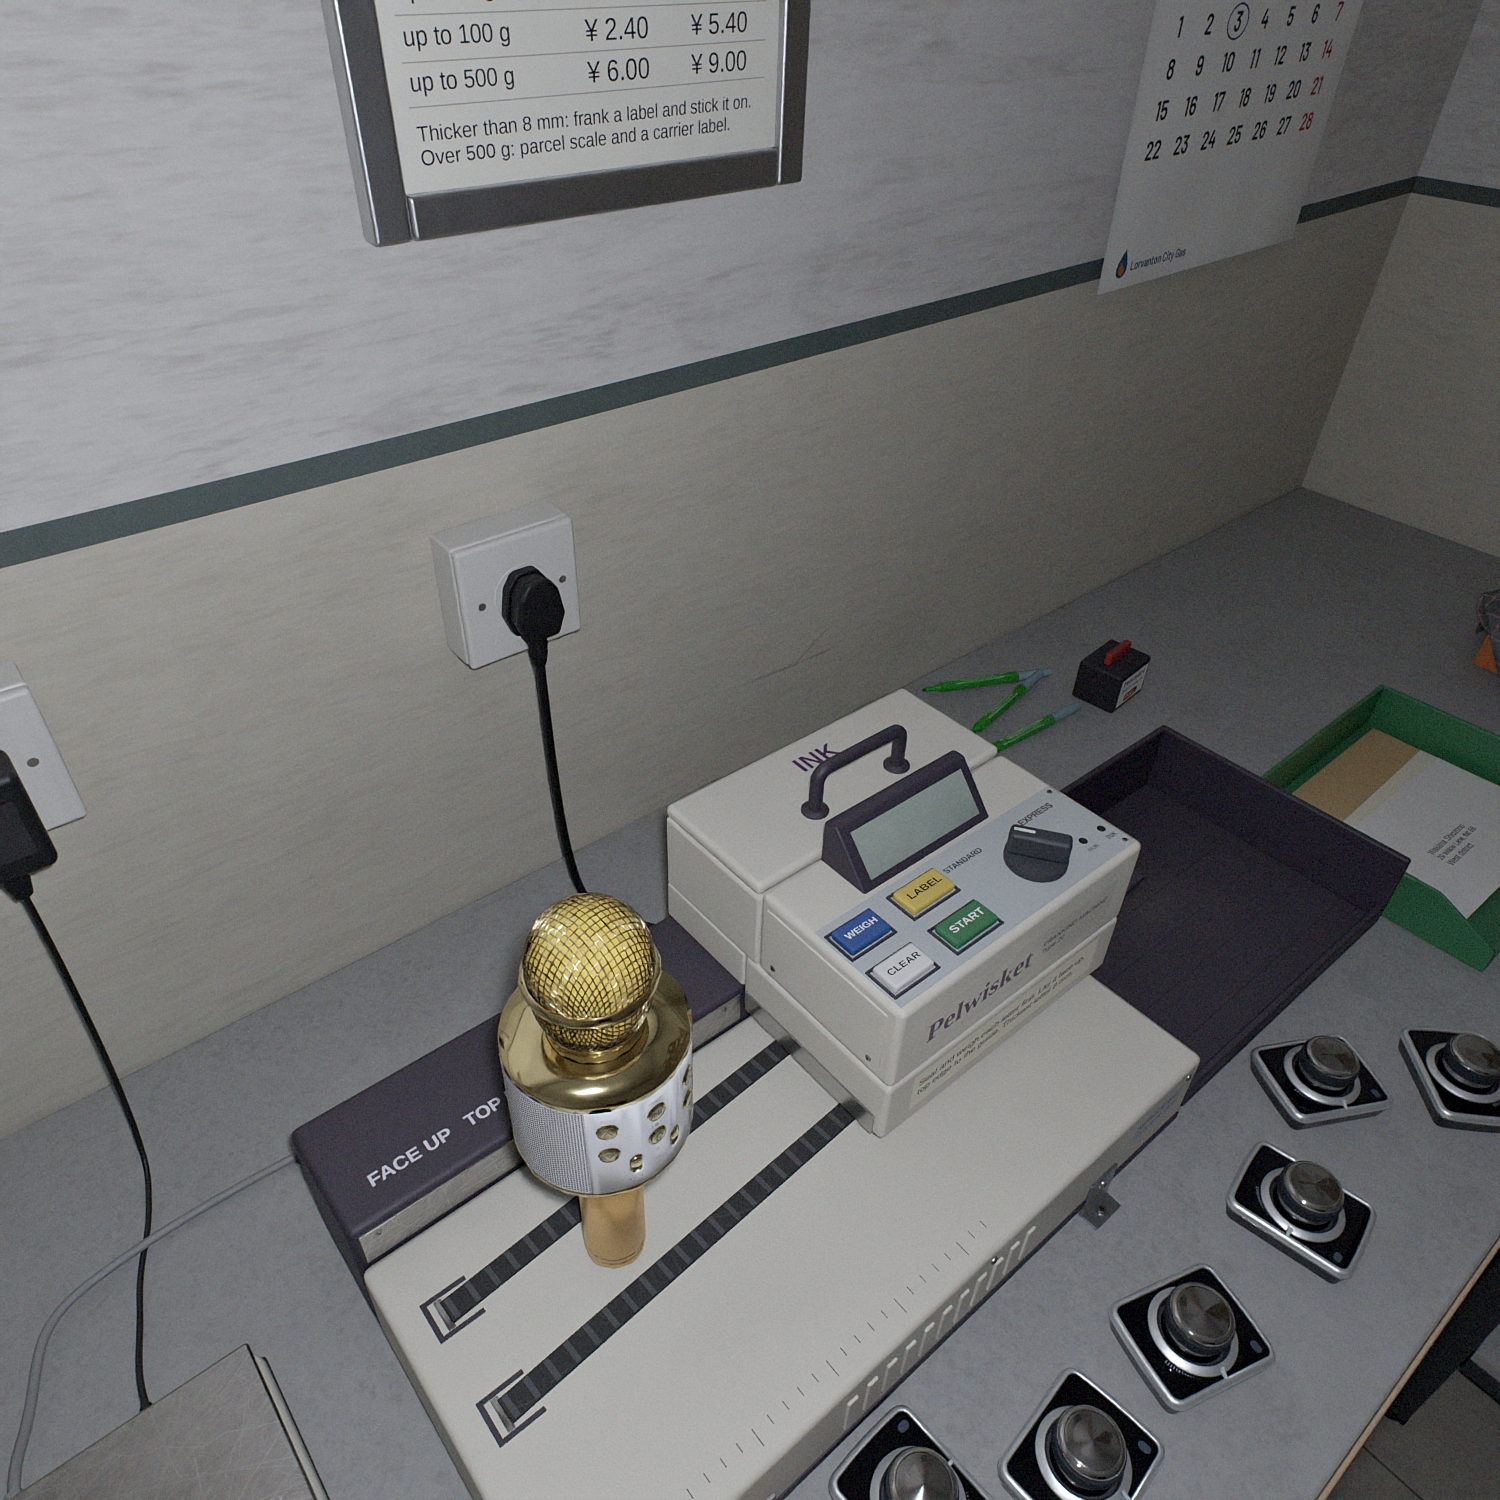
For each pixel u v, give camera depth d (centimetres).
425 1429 58.8
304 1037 78.1
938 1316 58.3
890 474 96.4
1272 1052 76.9
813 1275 58.2
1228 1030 77.8
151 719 64.3
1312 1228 66.6
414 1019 79.6
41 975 68.0
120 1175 69.7
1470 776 102.6
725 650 93.9
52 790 58.8
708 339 76.5
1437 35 118.8
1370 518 147.7
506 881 90.6
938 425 97.3
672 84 64.3
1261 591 131.6
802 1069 68.2
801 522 92.0
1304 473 154.4
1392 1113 75.5
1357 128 117.8
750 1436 52.2
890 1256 59.1
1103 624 124.9
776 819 67.1
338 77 53.5
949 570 109.7
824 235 78.5
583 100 61.4
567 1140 46.1
